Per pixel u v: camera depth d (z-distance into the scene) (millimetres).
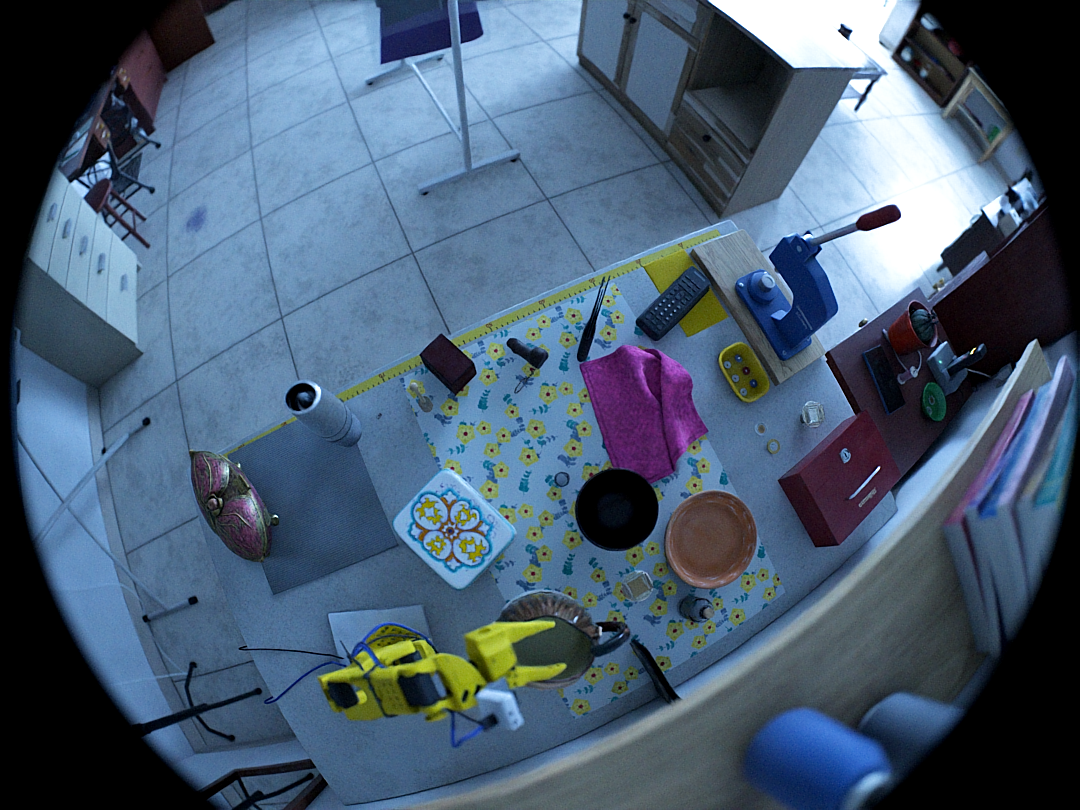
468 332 839
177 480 1474
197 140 2047
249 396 1597
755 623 699
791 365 826
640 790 211
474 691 414
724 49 1449
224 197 1893
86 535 1138
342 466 755
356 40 2317
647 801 208
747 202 1885
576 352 835
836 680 233
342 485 745
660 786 212
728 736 223
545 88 2145
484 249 1816
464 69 2188
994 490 238
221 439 1539
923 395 904
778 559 735
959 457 295
